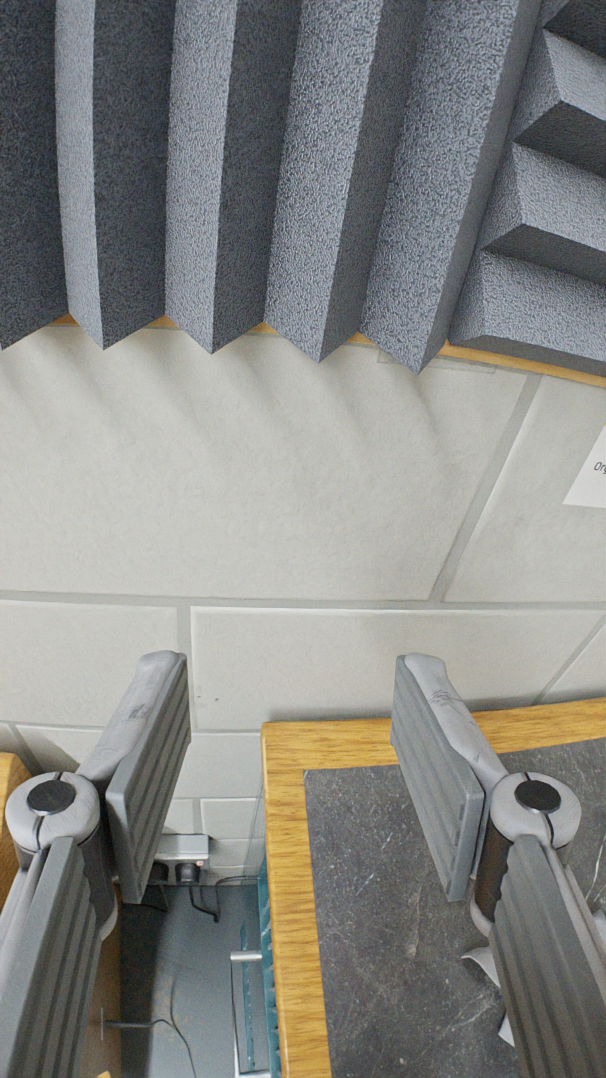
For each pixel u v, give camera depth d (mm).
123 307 217
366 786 512
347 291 228
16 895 68
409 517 390
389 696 582
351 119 168
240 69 153
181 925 1192
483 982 407
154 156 187
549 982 56
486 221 227
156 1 143
